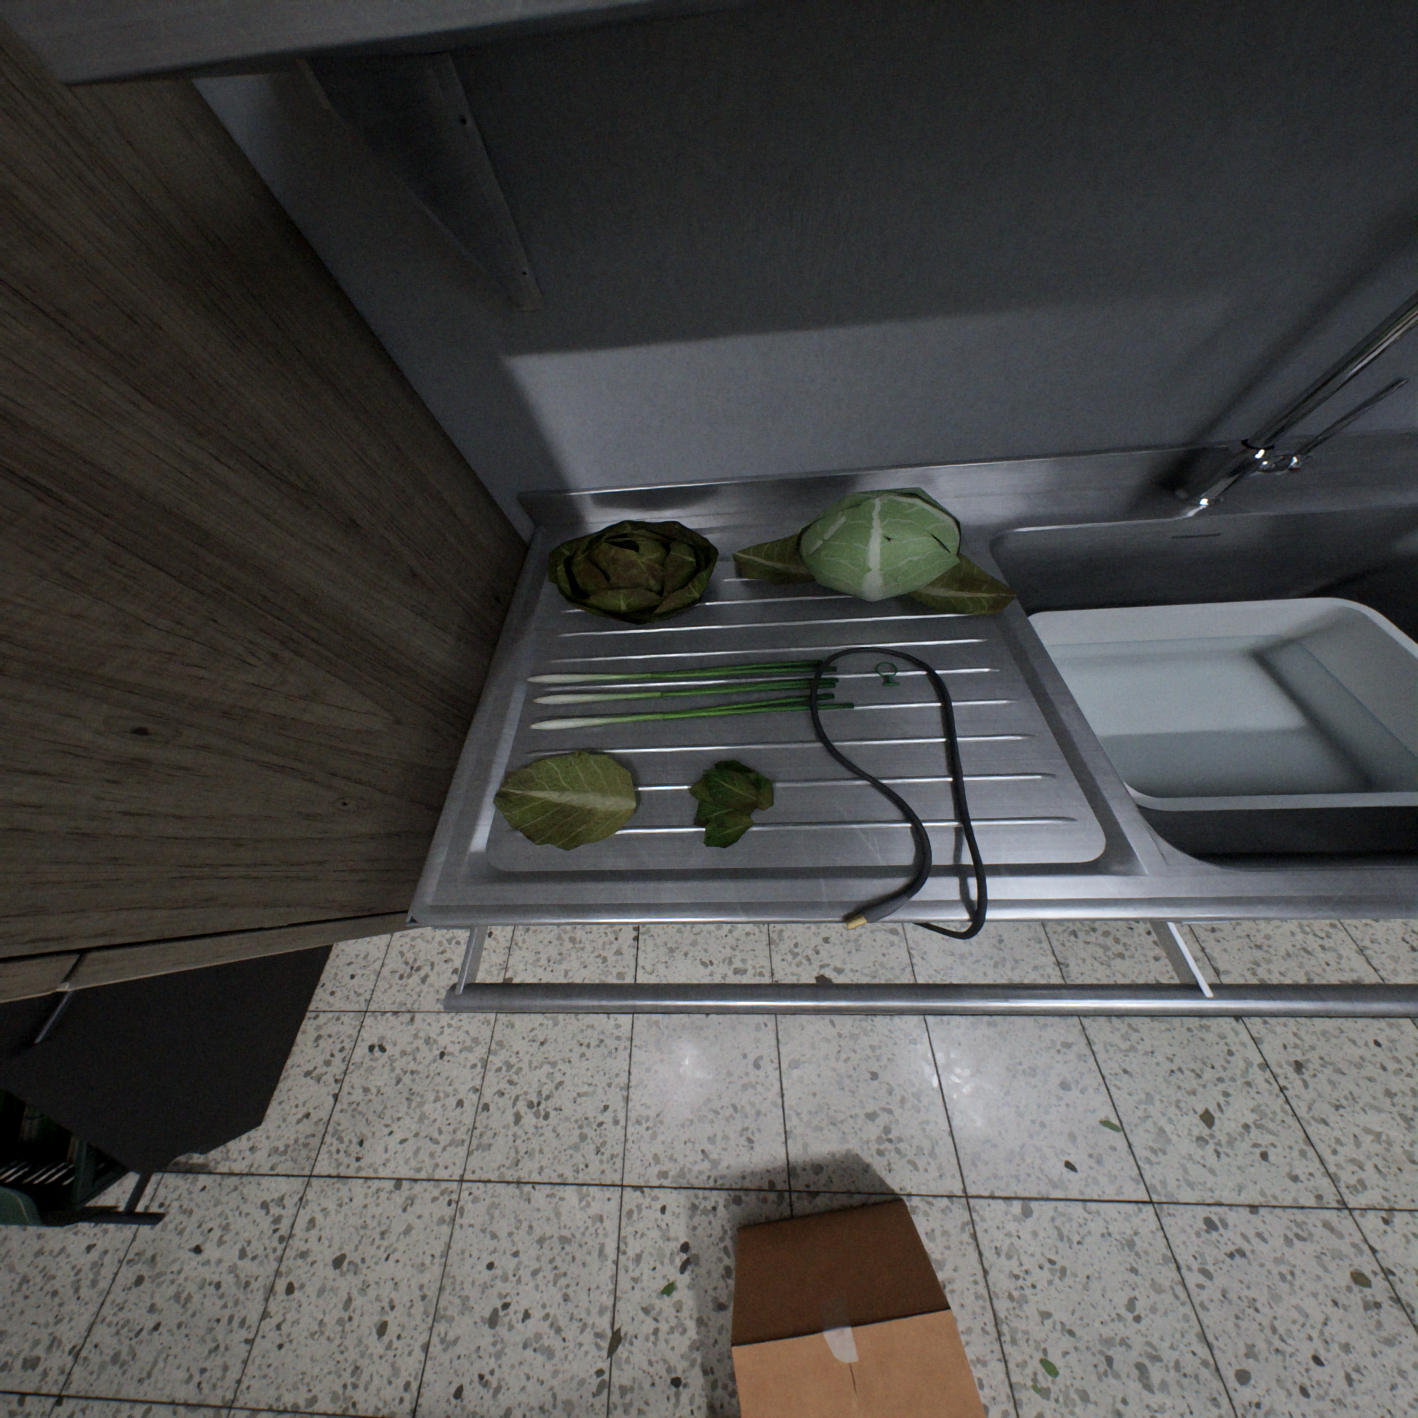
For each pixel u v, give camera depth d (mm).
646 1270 778
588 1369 724
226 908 274
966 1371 573
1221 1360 683
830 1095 887
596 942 1073
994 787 391
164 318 266
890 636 495
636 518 643
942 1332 591
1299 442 542
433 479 497
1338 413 523
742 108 307
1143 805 465
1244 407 515
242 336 309
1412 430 533
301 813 324
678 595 477
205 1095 842
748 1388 578
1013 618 489
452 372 466
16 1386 760
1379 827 576
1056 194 349
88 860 219
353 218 355
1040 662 454
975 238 372
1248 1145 806
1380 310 426
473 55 285
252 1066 921
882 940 1029
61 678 215
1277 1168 788
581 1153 868
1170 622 624
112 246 246
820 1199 809
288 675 322
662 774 422
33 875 202
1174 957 349
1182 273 397
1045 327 435
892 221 362
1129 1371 684
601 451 556
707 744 435
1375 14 276
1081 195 349
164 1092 786
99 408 236
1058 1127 837
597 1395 709
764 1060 925
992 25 278
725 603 543
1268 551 614
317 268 372
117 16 164
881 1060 911
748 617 528
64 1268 835
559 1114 903
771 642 504
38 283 218
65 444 223
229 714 284
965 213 358
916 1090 881
